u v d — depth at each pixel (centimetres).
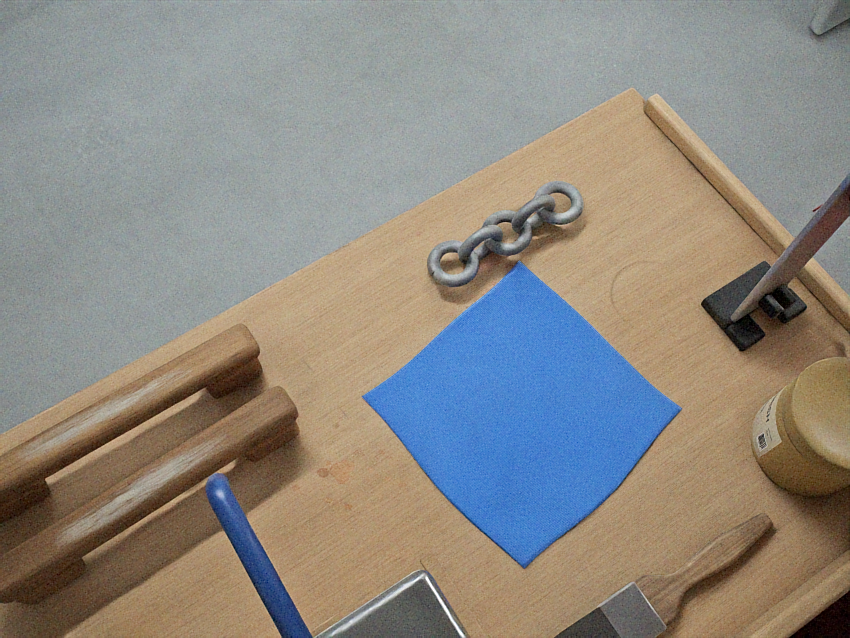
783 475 68.1
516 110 194.5
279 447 70.9
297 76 198.6
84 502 69.6
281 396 67.3
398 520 69.0
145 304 174.3
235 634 65.4
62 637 65.3
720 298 75.8
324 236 180.9
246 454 68.1
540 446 71.4
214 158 189.2
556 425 72.2
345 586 66.8
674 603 65.1
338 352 75.1
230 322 76.3
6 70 199.5
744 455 71.1
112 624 65.7
